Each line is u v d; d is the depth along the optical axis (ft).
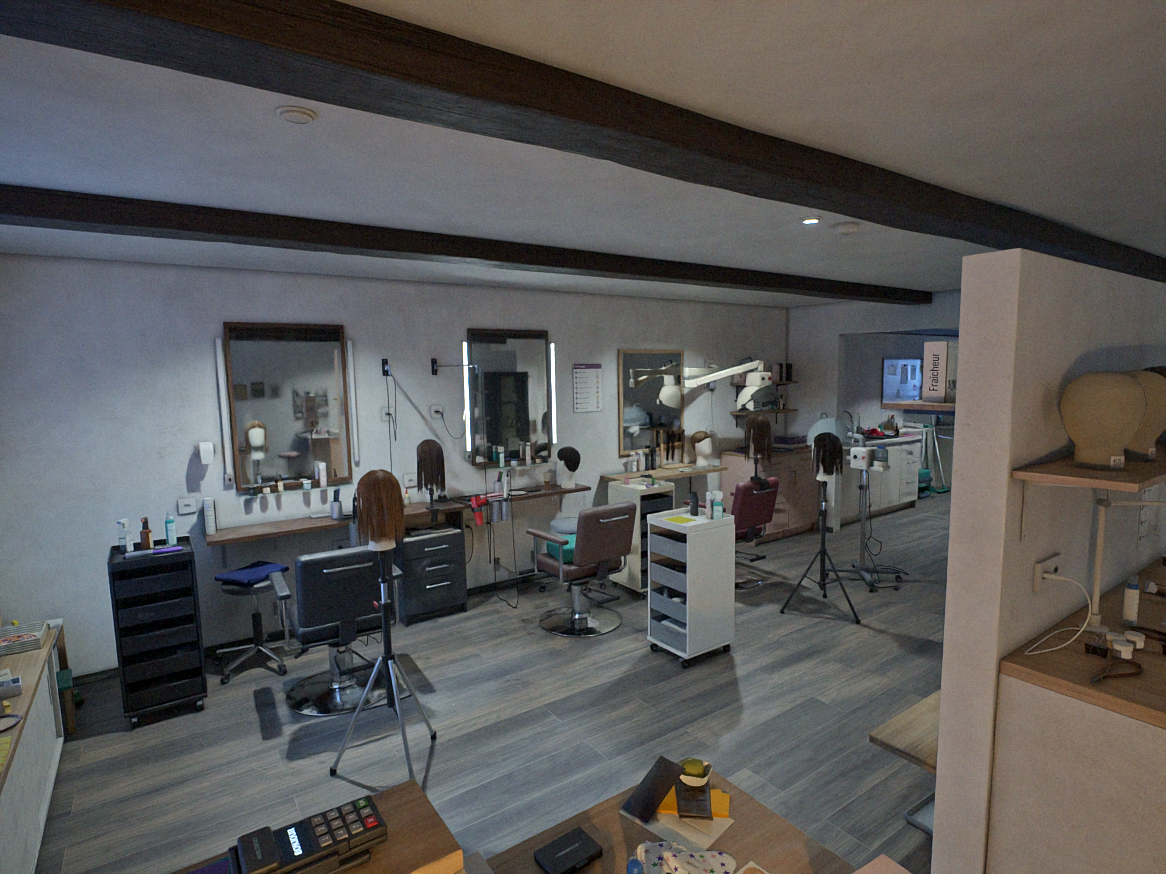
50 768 8.822
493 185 7.333
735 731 9.992
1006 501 5.727
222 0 3.332
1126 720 5.157
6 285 10.712
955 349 6.900
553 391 17.138
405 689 11.485
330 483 14.080
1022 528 5.947
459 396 15.686
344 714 10.662
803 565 18.355
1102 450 5.626
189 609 10.624
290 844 2.660
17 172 6.530
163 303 12.023
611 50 4.275
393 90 4.070
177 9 3.225
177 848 7.647
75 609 11.629
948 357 6.783
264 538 12.445
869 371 26.031
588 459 18.133
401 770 9.129
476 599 16.014
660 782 4.061
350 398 14.111
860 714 10.416
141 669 10.296
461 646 13.268
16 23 3.204
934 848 6.519
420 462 14.049
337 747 9.714
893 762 9.129
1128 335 7.318
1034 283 5.685
